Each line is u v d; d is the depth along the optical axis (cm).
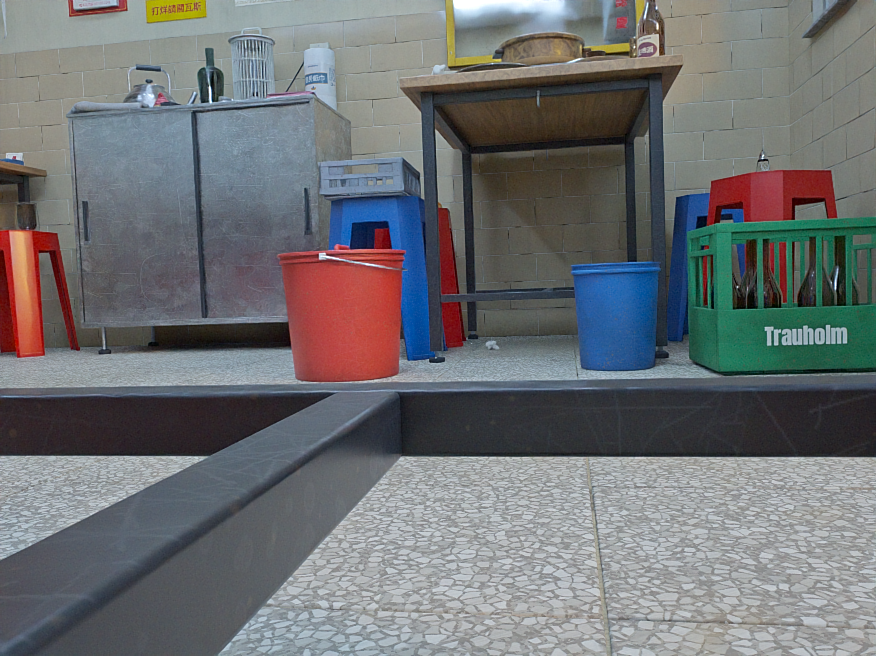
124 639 8.3
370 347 172.1
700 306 172.9
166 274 268.6
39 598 7.8
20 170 304.5
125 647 8.3
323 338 170.4
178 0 308.3
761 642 43.9
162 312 269.7
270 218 262.8
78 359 260.6
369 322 171.3
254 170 262.8
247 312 266.3
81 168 271.6
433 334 205.6
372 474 18.8
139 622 8.6
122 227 270.3
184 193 265.6
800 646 43.3
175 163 265.5
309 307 170.6
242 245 265.1
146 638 8.7
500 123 246.2
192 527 10.1
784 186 191.4
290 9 301.0
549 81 196.3
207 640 10.2
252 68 288.9
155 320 269.9
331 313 169.3
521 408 21.8
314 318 170.5
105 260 272.2
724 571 54.6
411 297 215.4
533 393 21.7
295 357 177.1
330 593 53.3
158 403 23.6
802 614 47.3
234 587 11.0
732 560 56.6
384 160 212.4
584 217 286.9
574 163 286.2
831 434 20.4
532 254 291.0
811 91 248.3
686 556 57.8
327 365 171.0
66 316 308.2
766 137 274.6
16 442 24.6
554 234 289.2
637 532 63.6
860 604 48.4
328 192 215.1
